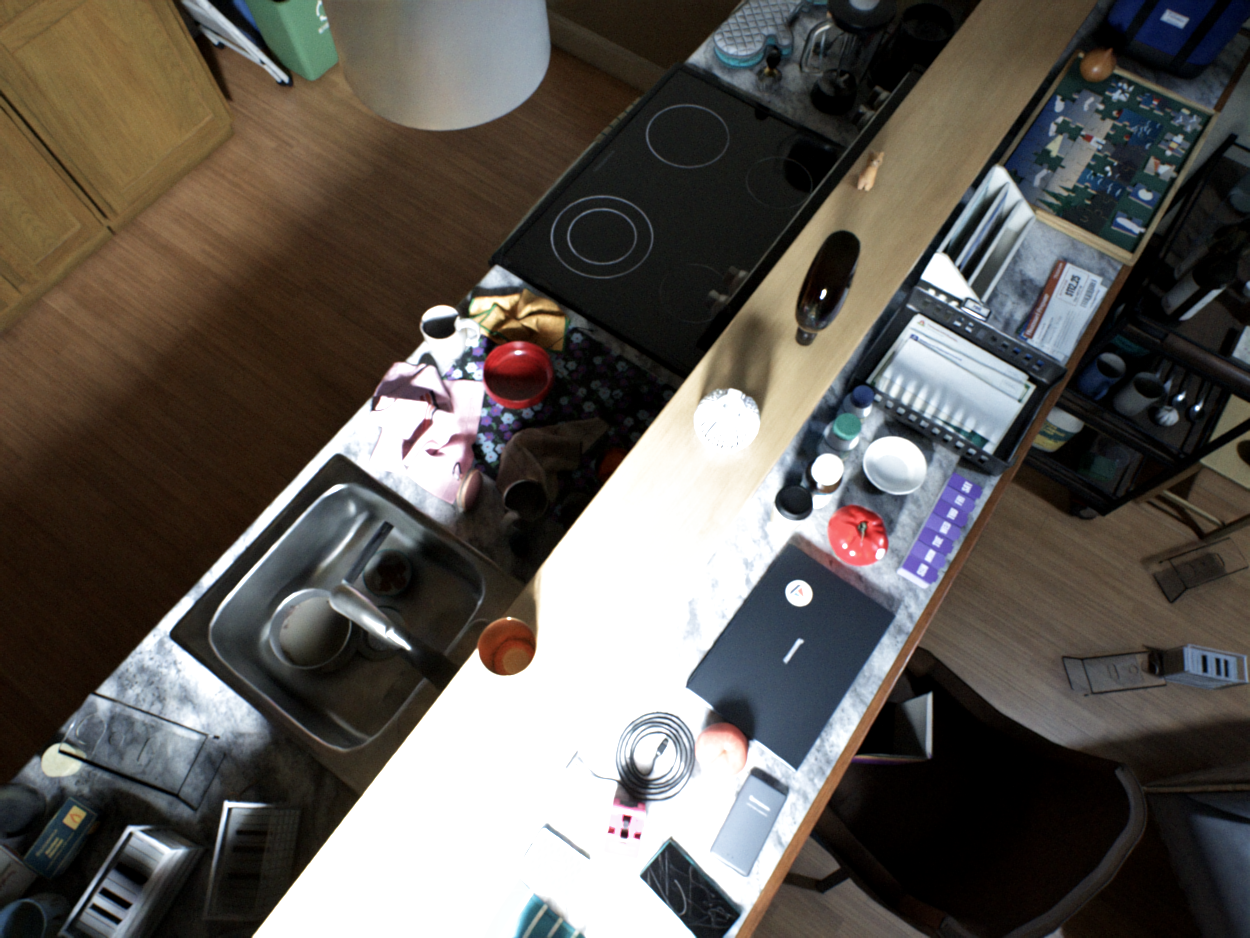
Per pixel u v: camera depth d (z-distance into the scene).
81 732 1.386
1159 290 1.887
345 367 2.713
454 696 1.114
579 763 1.254
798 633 1.313
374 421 1.591
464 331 1.601
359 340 2.753
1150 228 1.629
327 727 1.509
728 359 1.321
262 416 2.641
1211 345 1.831
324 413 2.647
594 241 1.780
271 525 1.526
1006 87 1.554
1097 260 1.623
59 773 1.331
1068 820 1.298
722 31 1.959
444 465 1.570
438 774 1.076
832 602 1.333
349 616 1.291
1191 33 1.729
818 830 1.447
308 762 1.370
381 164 3.046
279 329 2.767
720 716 1.276
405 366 1.658
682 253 1.769
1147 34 1.779
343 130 3.108
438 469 1.562
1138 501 2.534
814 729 1.257
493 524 1.535
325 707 1.561
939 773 1.548
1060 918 1.163
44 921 1.195
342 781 1.357
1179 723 2.295
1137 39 1.799
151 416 2.638
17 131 2.355
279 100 3.164
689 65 1.991
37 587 2.419
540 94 3.186
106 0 2.366
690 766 1.253
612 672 1.128
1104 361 2.127
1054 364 1.468
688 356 1.671
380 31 0.420
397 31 0.417
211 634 1.451
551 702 1.112
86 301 2.804
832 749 1.264
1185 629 2.397
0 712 2.282
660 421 1.277
